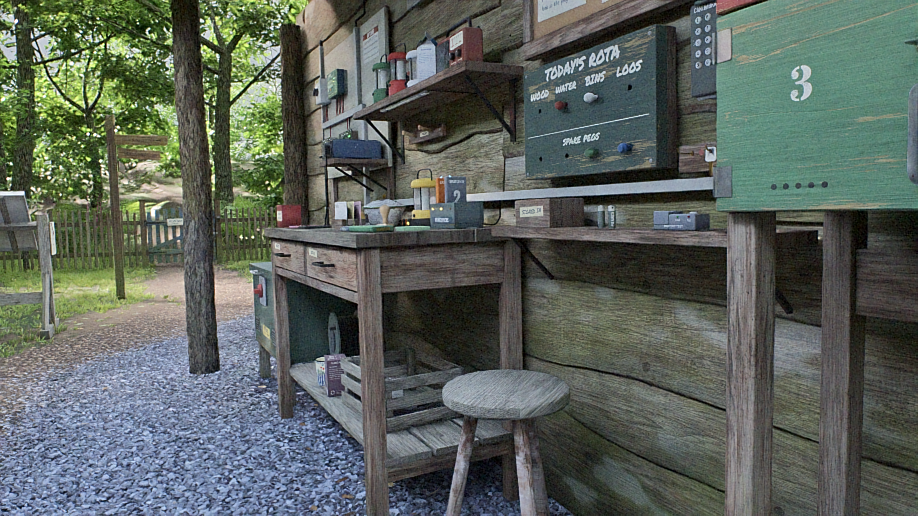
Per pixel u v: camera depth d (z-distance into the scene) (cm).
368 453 162.2
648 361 141.5
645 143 128.5
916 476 93.4
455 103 218.3
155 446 234.0
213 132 3515.1
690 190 123.5
